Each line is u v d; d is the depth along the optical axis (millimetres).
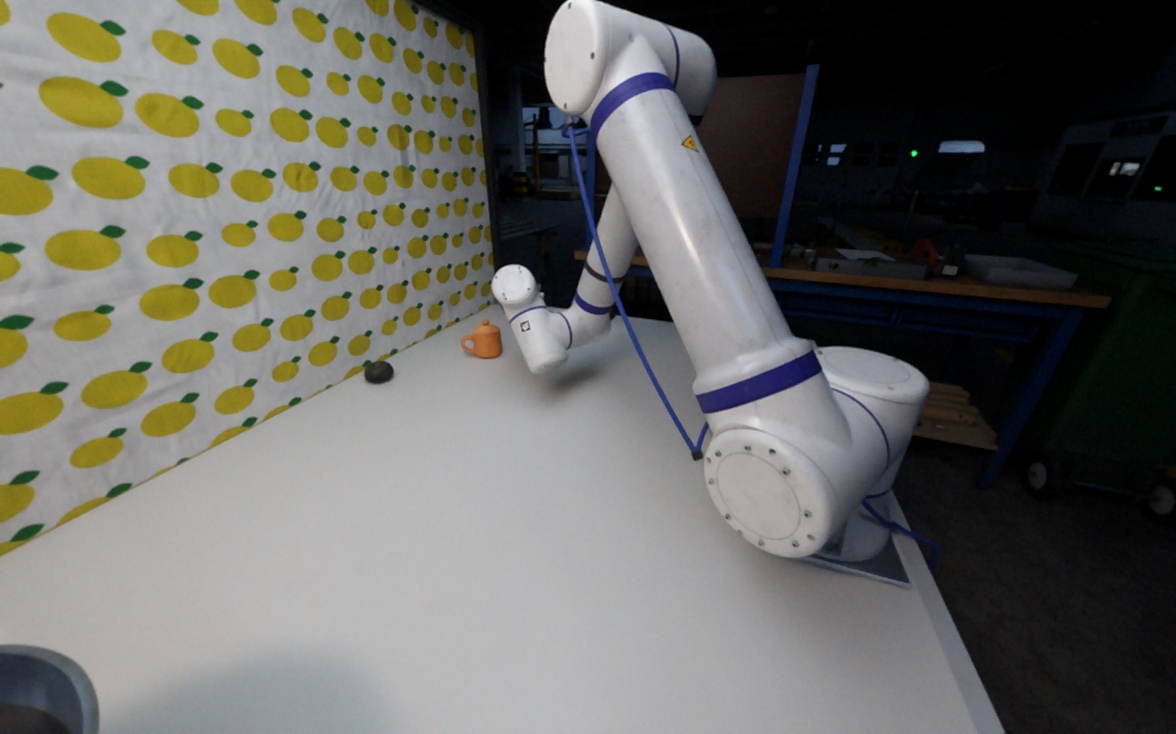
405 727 422
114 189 649
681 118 515
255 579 570
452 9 1243
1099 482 1693
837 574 595
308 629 510
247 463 791
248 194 826
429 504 703
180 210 730
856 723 433
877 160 18800
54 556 597
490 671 471
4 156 549
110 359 673
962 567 1410
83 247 627
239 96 788
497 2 11450
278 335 923
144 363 714
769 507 447
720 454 482
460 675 467
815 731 426
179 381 764
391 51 1095
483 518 677
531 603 546
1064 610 1276
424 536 642
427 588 562
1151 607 1291
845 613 542
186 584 561
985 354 3138
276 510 684
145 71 663
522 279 917
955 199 14922
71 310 625
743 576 589
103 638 495
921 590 577
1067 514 1645
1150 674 1114
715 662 484
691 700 449
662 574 589
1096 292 1417
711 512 699
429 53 1220
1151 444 1574
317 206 965
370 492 726
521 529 658
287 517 671
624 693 454
